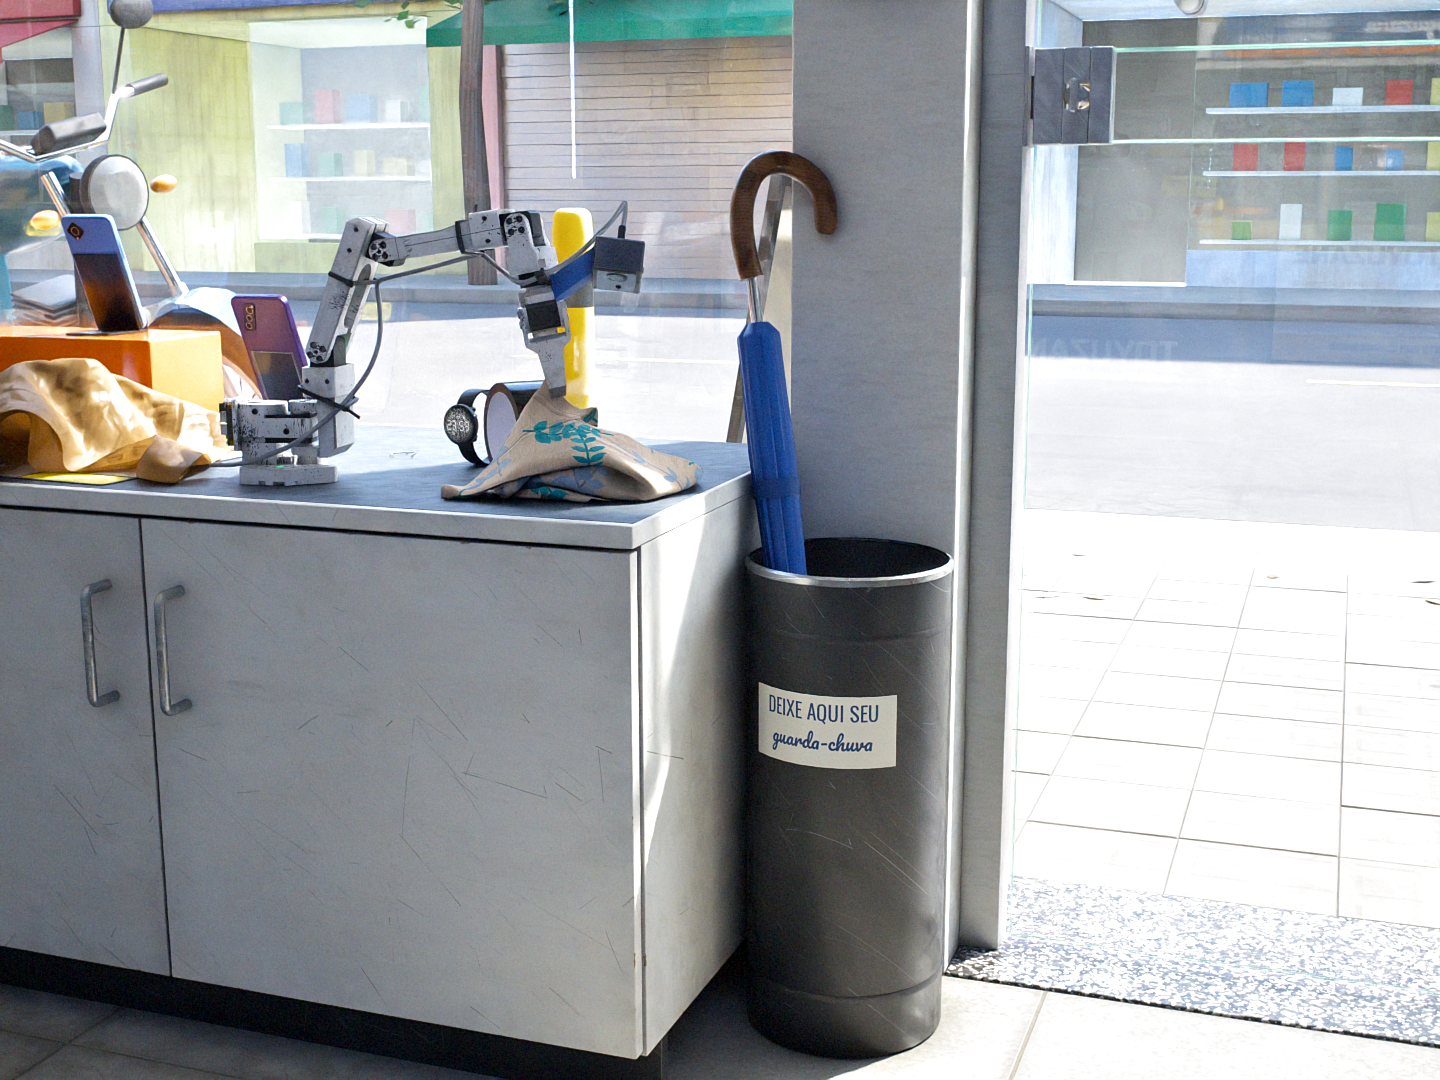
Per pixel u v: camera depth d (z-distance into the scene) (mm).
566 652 1498
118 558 1643
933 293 1755
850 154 1758
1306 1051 1714
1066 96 1754
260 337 2013
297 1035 1742
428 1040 1688
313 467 1670
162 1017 1790
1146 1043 1732
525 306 1604
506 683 1524
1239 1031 1756
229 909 1675
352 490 1632
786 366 3196
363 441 1959
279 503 1569
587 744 1508
